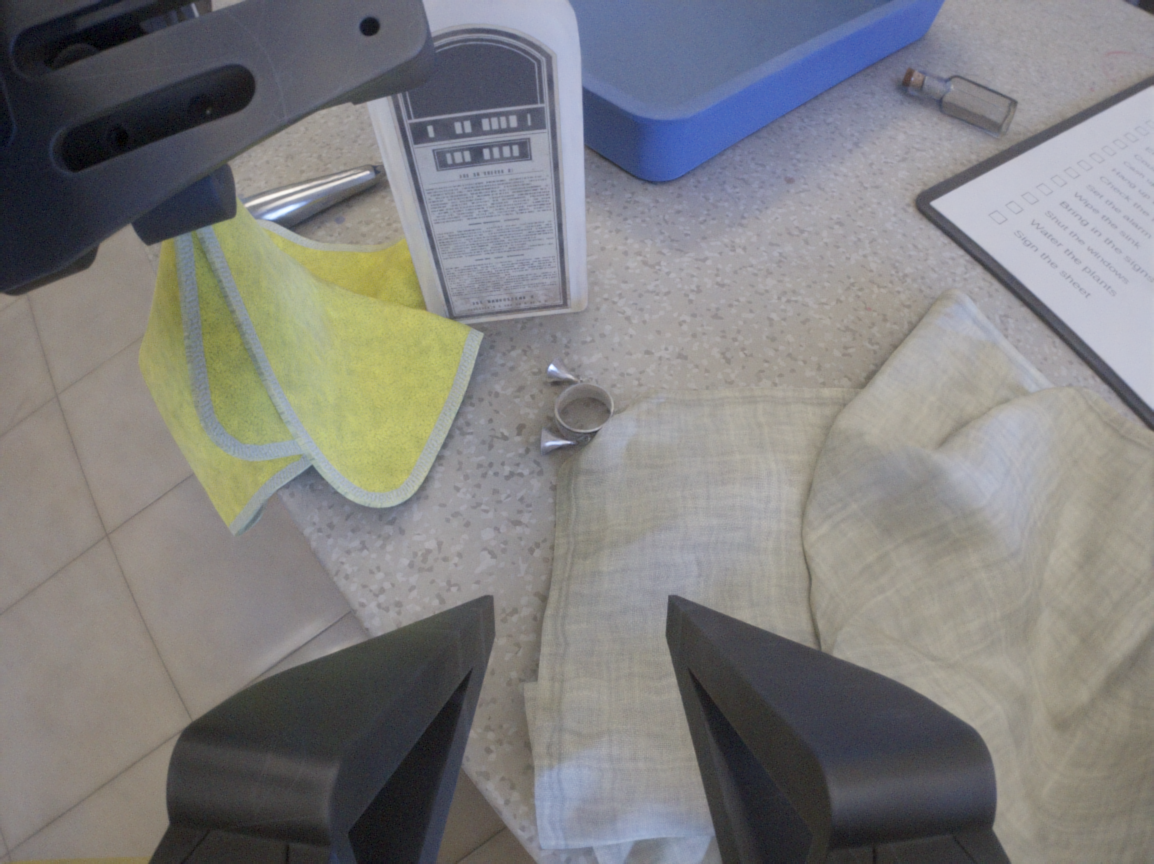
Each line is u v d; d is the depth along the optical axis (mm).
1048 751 192
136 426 1246
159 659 1022
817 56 318
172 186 86
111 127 95
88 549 1119
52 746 944
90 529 1139
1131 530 204
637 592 216
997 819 168
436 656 101
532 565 234
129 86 81
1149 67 394
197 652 1029
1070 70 387
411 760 108
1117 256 294
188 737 68
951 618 205
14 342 1376
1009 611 199
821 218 311
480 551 237
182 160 85
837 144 339
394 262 287
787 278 293
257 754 67
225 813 64
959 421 238
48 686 994
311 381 237
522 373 272
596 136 320
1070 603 210
